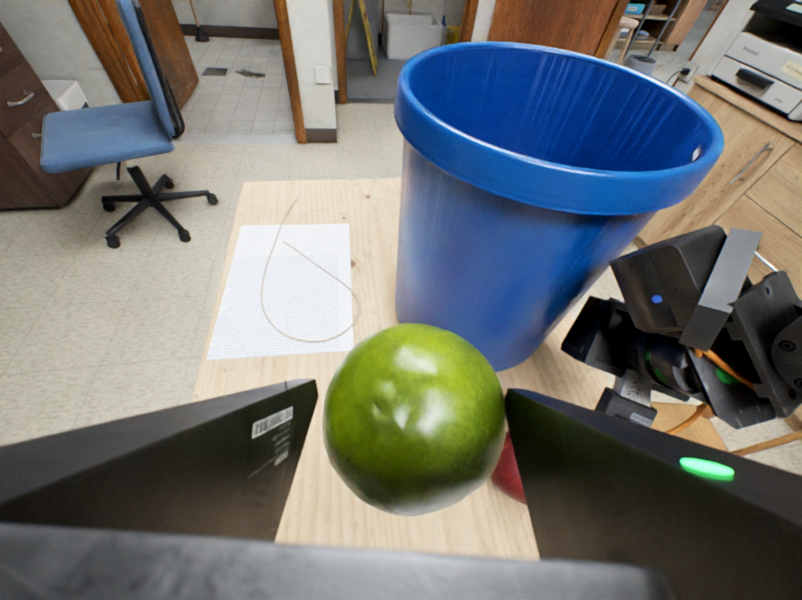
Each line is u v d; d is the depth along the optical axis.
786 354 0.197
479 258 0.314
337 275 0.598
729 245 0.229
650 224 1.753
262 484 0.080
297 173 2.080
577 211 0.240
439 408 0.101
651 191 0.233
